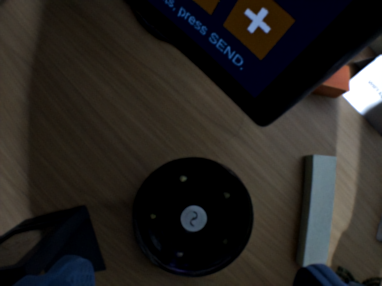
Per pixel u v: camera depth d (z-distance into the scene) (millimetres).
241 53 127
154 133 223
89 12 232
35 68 223
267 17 104
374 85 209
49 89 221
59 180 213
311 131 233
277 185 225
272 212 222
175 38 150
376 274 221
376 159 235
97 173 216
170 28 147
